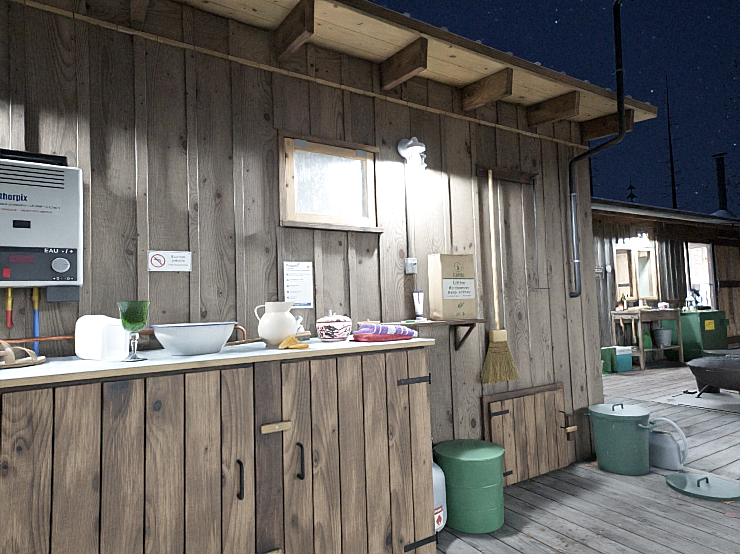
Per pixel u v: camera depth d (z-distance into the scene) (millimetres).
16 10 1658
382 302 2383
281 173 2131
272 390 1461
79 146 1724
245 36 2098
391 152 2489
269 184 2109
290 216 2149
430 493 1761
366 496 1617
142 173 1827
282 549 1446
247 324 2013
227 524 1365
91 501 1196
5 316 1586
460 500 2214
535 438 2866
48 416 1160
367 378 1648
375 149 2419
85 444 1196
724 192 10596
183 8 1956
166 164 1884
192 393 1336
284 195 2131
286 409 1482
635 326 7737
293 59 2217
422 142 2608
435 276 2427
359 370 1633
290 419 1487
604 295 7339
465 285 2474
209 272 1943
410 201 2536
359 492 1601
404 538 1686
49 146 1683
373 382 1660
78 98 1733
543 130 3186
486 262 2815
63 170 1566
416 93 2608
